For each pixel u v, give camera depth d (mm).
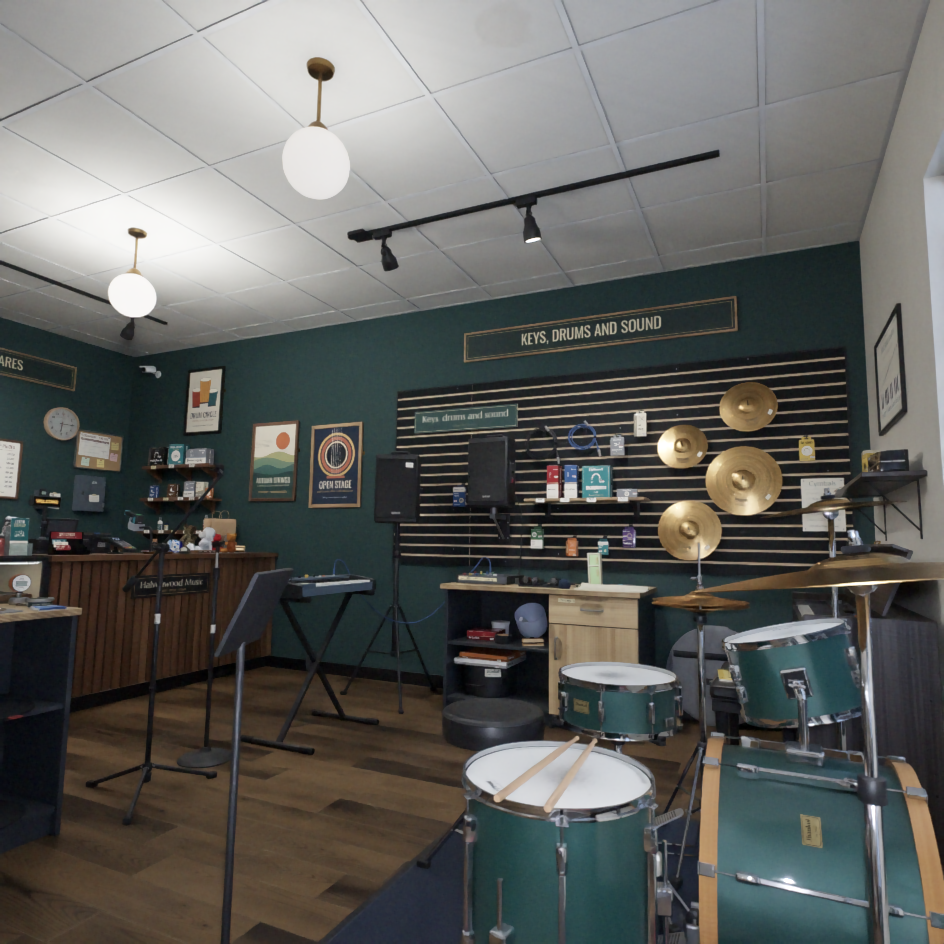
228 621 4900
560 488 4280
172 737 3388
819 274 3855
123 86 2588
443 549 4720
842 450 3687
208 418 5915
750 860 1280
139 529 4614
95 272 4419
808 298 3866
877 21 2213
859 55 2367
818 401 3767
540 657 4272
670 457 4029
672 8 2172
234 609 4963
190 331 5650
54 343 5744
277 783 2773
